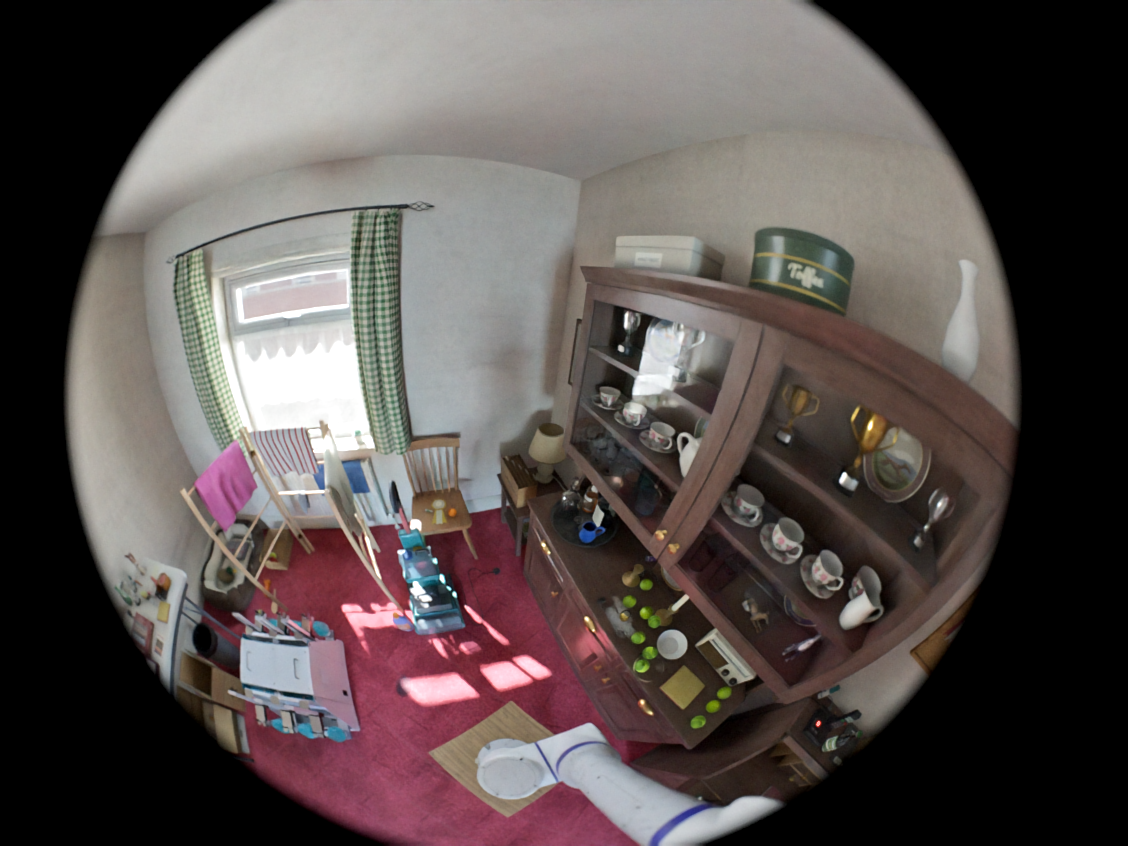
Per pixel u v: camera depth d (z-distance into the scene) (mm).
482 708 779
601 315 1037
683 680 498
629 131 717
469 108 620
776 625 402
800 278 325
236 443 852
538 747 280
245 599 710
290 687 317
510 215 1368
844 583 279
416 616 1212
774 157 418
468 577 1634
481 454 2014
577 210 1497
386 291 1132
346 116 470
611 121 669
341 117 463
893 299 243
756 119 357
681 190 806
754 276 438
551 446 1732
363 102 425
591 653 860
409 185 1065
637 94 464
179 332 608
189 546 567
